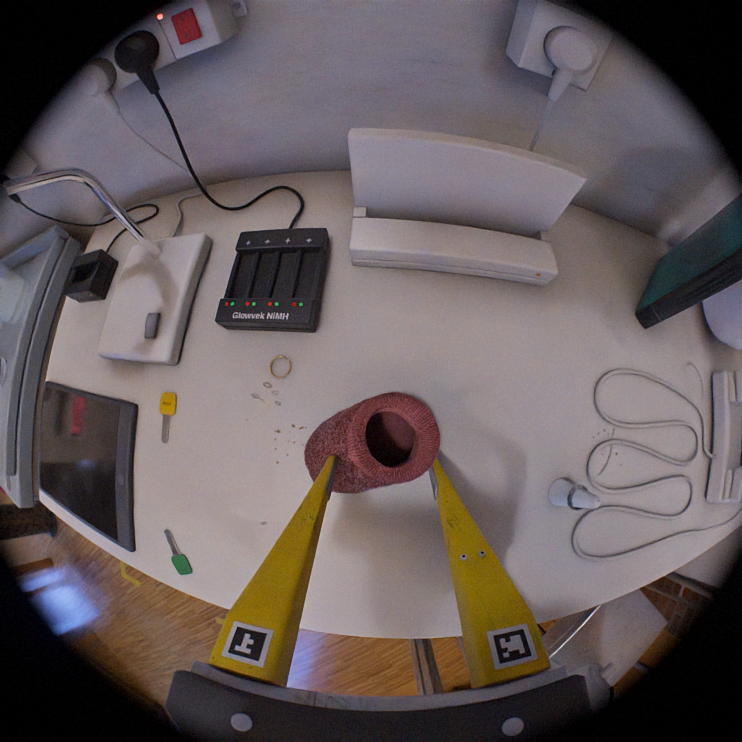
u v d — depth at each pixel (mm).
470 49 132
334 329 249
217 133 227
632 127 143
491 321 247
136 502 214
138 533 206
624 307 248
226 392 238
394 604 192
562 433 221
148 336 226
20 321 258
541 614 178
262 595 75
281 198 288
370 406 152
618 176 213
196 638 855
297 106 207
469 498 213
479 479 216
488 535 204
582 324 244
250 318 228
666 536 181
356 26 122
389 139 168
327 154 275
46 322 276
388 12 108
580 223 275
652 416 218
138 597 896
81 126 144
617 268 260
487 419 227
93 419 225
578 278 256
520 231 247
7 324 261
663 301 197
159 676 733
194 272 252
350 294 256
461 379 236
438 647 858
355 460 155
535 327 244
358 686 802
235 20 100
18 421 217
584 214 279
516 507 208
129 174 252
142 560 198
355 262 255
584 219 277
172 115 186
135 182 271
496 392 232
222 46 124
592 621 243
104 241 298
